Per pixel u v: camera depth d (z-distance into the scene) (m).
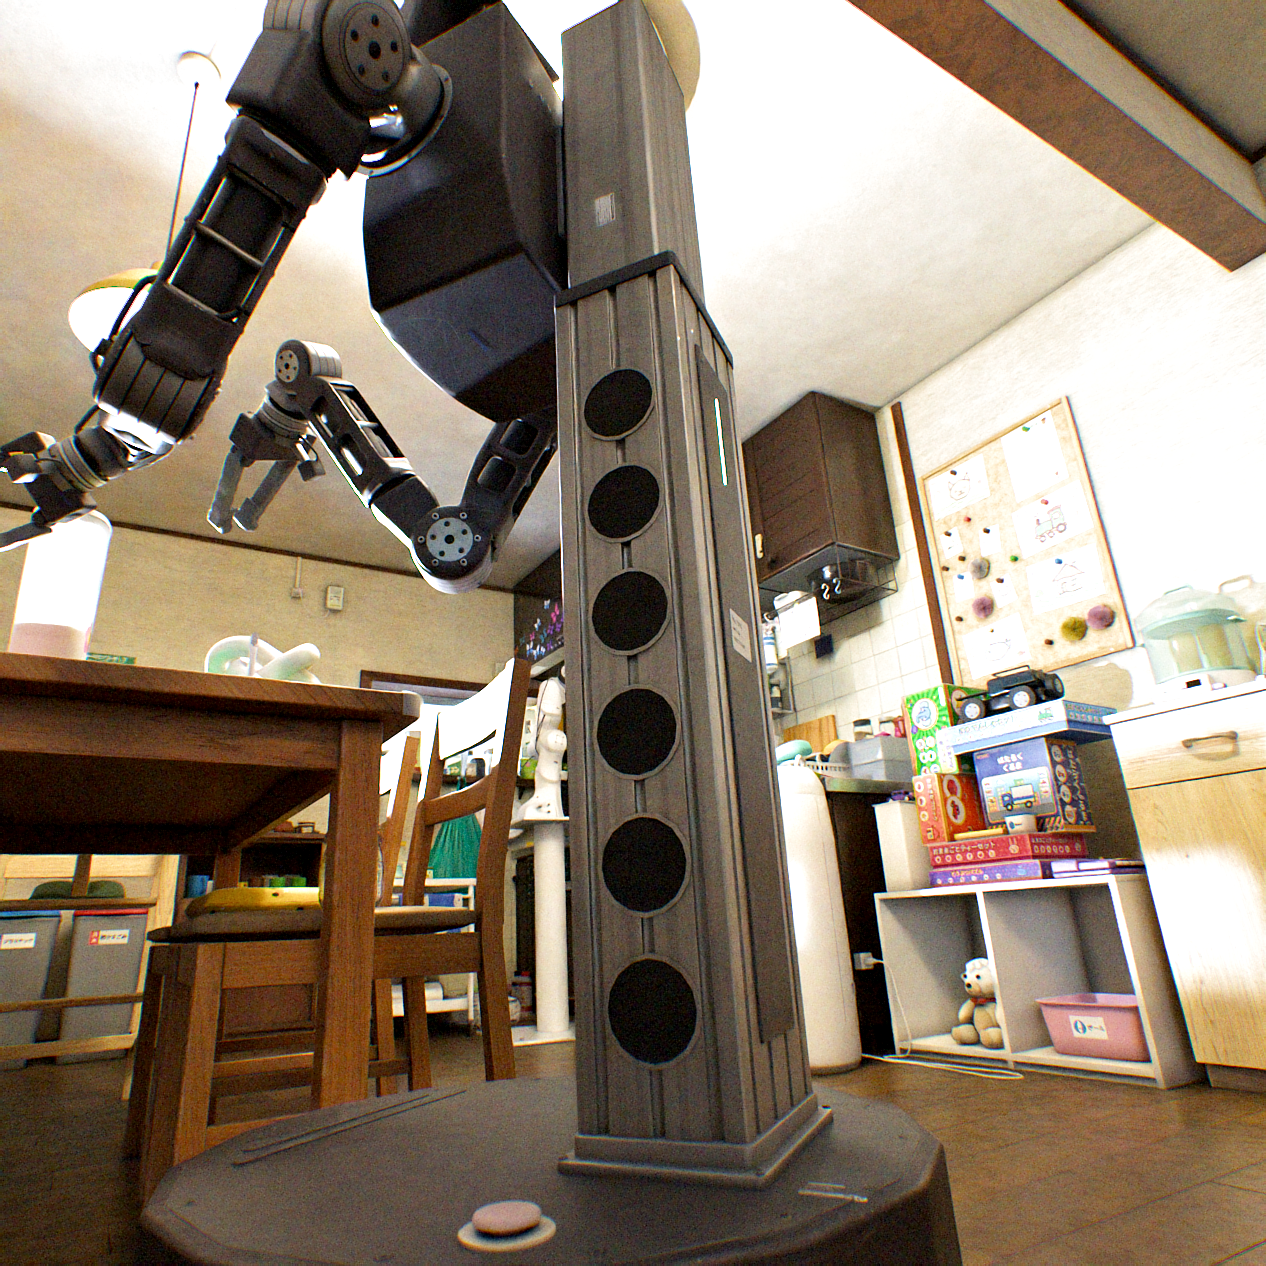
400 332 0.815
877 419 3.544
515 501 1.027
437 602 4.936
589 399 0.677
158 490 3.889
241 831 1.859
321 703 1.034
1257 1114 1.599
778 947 0.584
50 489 0.971
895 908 2.603
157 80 2.049
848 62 2.085
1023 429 2.889
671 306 0.668
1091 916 2.418
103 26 1.926
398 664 4.690
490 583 5.114
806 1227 0.395
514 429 1.053
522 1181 0.486
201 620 4.221
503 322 0.809
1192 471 2.429
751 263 2.715
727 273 2.753
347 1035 0.969
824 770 3.018
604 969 0.534
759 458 3.614
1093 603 2.617
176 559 4.251
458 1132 0.613
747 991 0.515
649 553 0.610
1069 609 2.683
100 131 2.170
